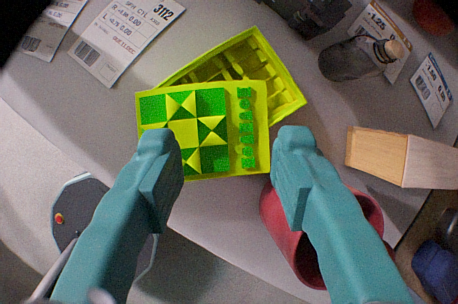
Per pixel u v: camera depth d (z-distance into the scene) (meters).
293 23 0.185
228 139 0.191
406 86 0.242
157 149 0.098
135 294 1.291
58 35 0.152
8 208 0.966
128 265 0.068
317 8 0.150
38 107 0.174
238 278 1.375
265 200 0.230
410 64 0.233
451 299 0.323
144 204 0.083
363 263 0.058
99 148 0.205
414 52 0.229
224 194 0.243
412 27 0.216
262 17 0.194
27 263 1.091
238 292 1.407
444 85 0.246
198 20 0.185
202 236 0.252
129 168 0.094
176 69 0.198
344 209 0.076
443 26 0.169
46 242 1.088
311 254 0.231
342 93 0.232
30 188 0.980
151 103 0.168
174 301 1.351
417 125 0.262
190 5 0.178
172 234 1.221
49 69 0.164
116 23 0.167
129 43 0.178
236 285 1.388
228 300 1.414
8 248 1.029
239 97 0.179
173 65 0.196
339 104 0.235
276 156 0.109
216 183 0.238
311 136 0.101
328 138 0.245
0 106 0.775
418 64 0.235
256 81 0.180
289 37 0.205
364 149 0.223
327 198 0.079
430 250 0.331
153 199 0.083
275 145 0.108
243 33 0.167
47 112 0.179
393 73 0.230
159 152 0.098
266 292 1.446
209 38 0.193
